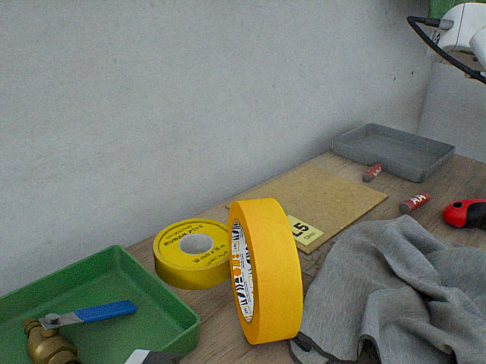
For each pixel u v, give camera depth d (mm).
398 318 309
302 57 551
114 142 384
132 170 411
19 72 302
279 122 566
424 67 883
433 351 298
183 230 406
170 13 379
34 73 311
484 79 366
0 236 336
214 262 362
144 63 378
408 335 308
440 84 918
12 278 357
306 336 298
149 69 384
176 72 408
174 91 414
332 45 593
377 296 313
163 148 430
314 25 545
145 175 425
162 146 428
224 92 466
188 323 307
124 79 369
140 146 408
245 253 344
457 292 332
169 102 414
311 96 601
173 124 428
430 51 453
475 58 432
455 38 406
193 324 301
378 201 502
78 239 394
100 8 330
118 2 339
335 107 664
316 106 621
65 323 281
